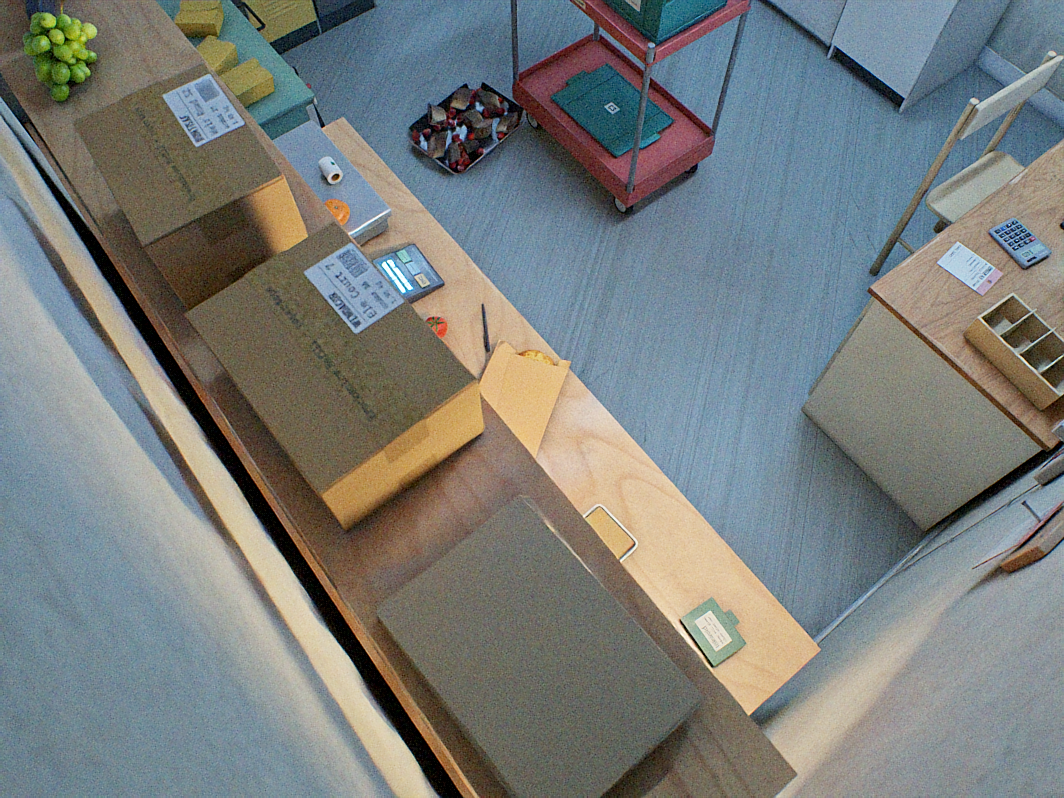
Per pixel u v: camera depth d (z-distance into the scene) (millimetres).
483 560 836
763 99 3498
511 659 793
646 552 1707
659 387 2885
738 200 3254
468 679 785
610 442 1817
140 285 1024
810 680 1798
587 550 873
